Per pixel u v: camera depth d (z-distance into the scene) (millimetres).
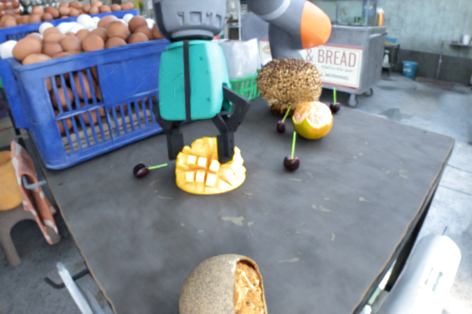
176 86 379
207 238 314
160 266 278
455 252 342
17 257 1188
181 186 404
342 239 299
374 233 302
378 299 693
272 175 425
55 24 953
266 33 3261
